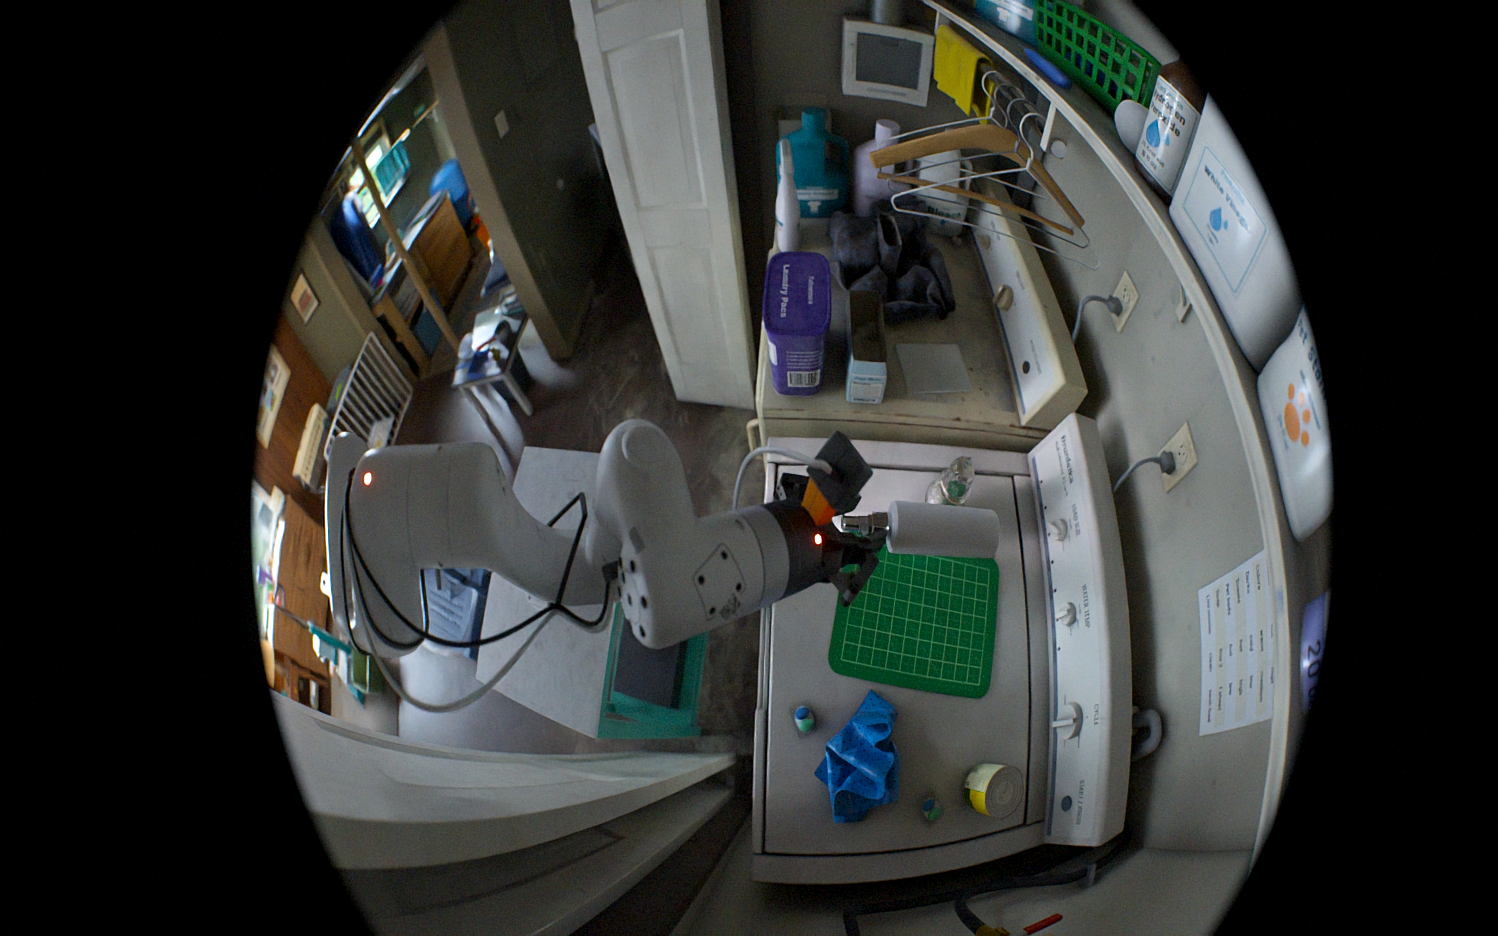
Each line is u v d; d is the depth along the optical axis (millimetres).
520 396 1868
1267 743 172
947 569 756
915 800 632
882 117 982
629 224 1146
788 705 693
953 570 755
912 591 746
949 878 689
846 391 865
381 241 1484
